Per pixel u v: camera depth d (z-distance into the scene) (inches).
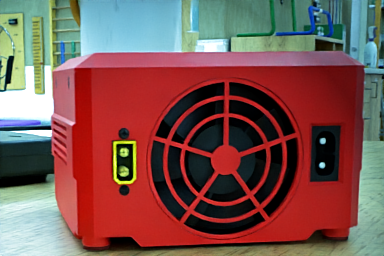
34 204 17.22
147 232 12.35
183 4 209.00
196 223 12.63
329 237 13.04
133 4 28.52
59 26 438.17
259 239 12.63
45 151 20.55
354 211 12.89
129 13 28.58
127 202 12.21
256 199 12.93
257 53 12.34
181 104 12.32
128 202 12.21
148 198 12.25
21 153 20.07
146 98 11.95
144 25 28.71
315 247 12.52
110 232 12.26
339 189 12.67
